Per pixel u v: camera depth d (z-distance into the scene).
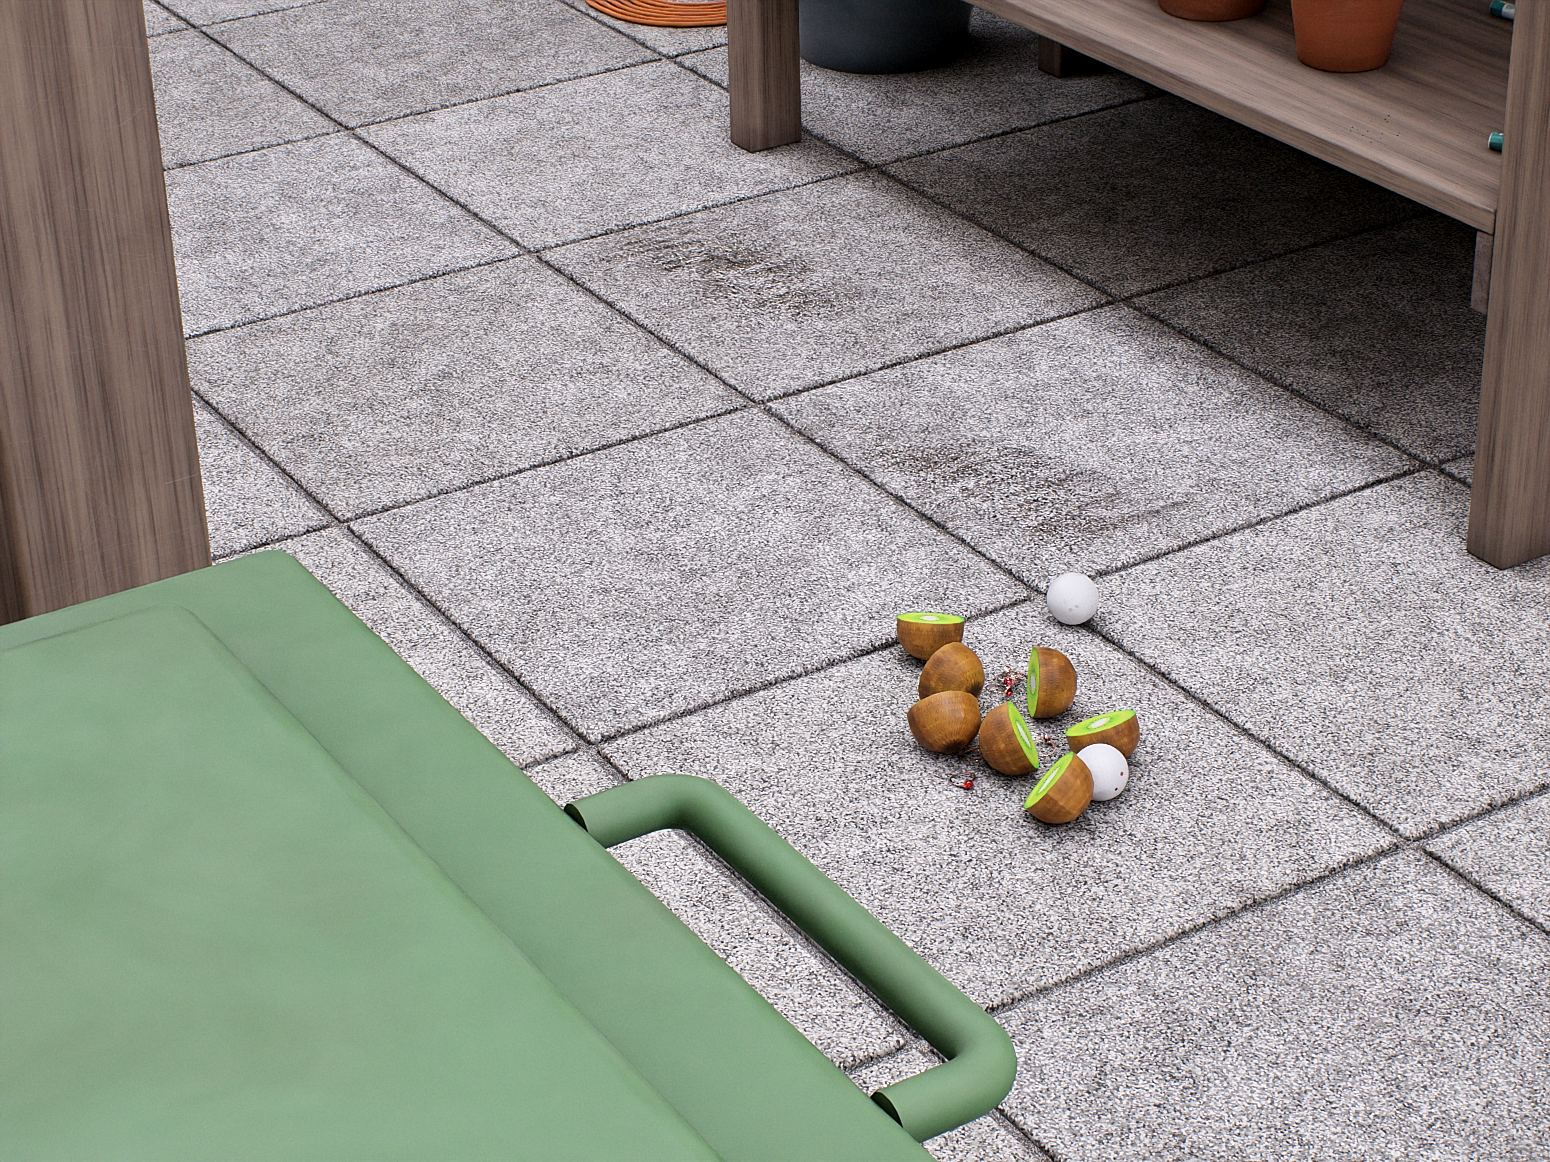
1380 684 2.499
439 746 0.809
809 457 2.883
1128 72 2.917
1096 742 2.369
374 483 2.858
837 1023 2.122
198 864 0.730
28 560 1.419
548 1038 0.668
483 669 2.555
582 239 3.370
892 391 3.004
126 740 0.780
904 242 3.331
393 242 3.366
